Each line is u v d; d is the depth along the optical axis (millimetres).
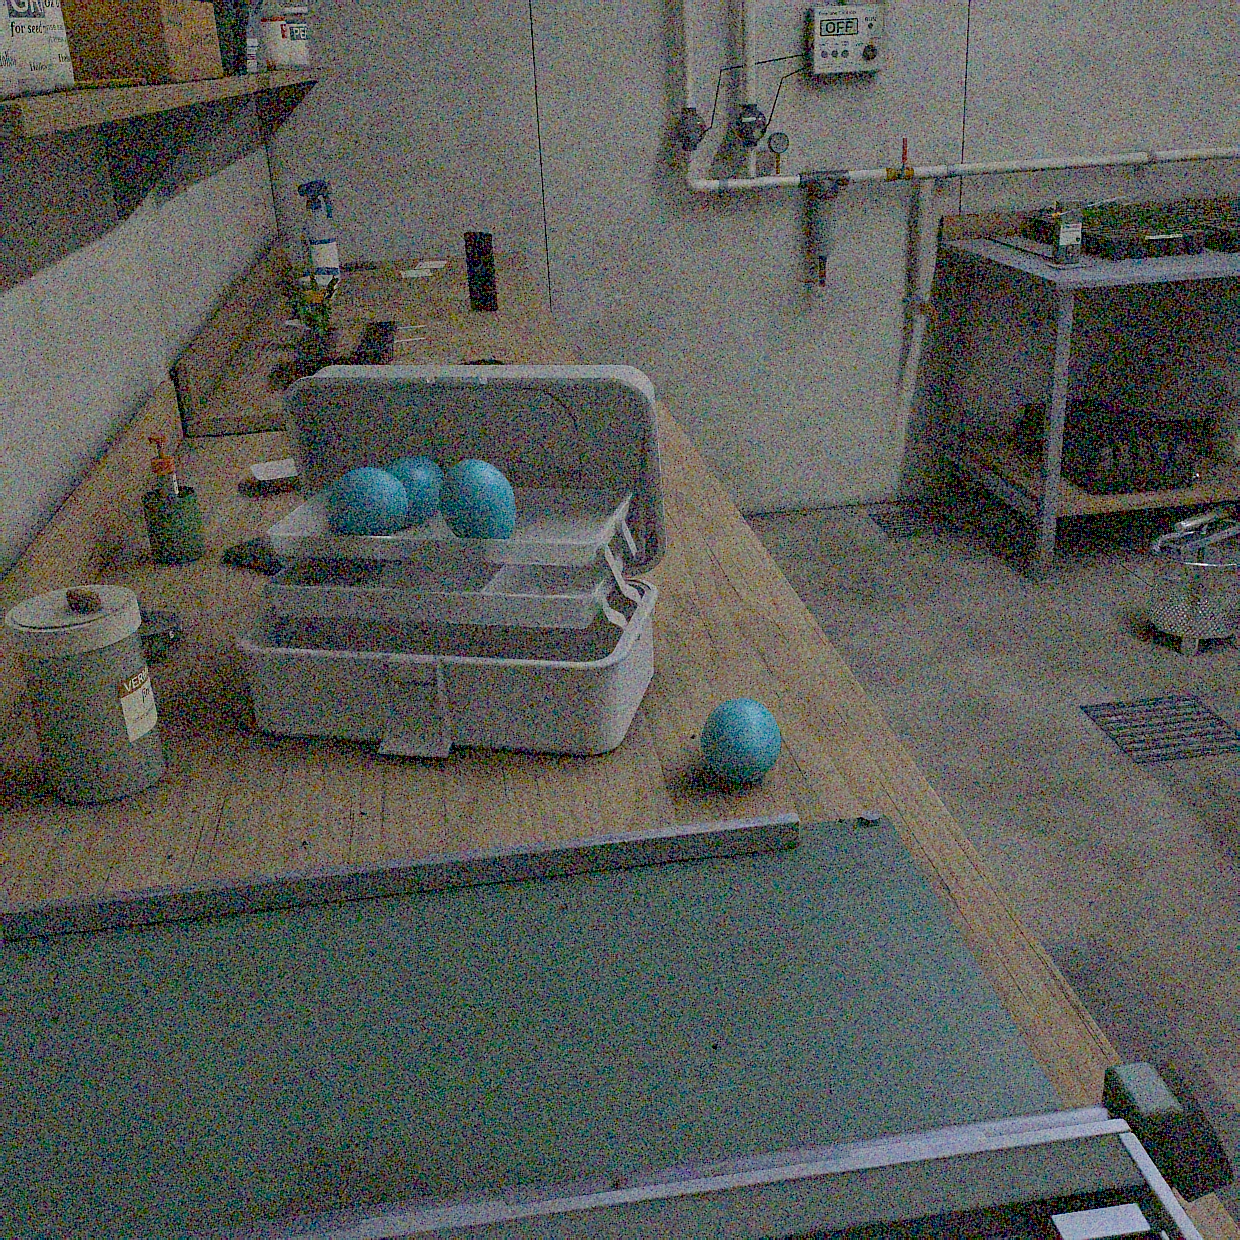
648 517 1226
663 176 3834
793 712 1119
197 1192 657
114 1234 636
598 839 891
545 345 2565
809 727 1093
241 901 867
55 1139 694
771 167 3865
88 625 982
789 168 3873
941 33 3789
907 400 4185
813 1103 691
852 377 4134
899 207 3957
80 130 1738
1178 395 4301
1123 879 2354
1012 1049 721
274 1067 736
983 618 3424
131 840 984
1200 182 4049
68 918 855
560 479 1222
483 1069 727
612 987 785
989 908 857
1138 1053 1950
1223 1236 618
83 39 1370
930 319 4097
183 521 1516
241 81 1724
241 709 1176
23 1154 686
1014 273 3502
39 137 1553
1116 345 4209
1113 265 3443
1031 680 3087
